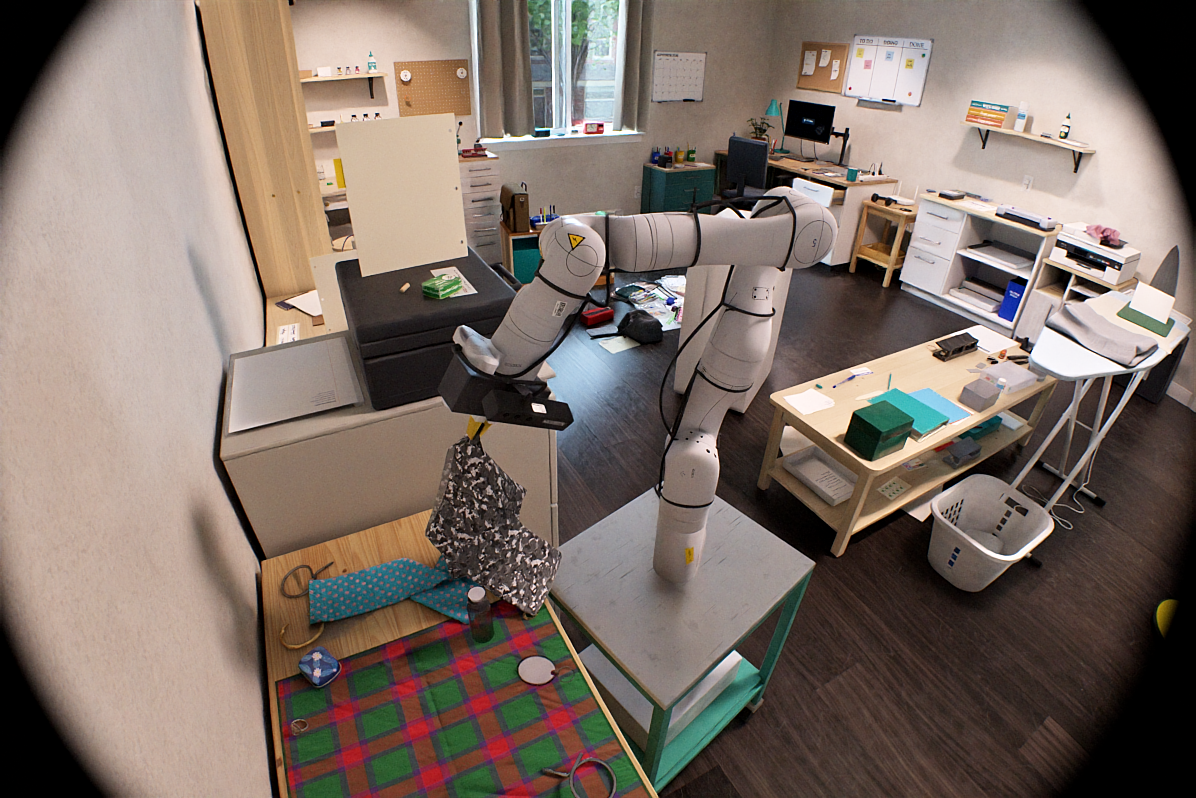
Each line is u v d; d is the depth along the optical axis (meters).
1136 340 1.469
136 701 0.387
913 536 2.041
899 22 3.986
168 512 0.594
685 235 0.665
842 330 3.565
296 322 1.887
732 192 4.878
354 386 1.006
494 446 1.084
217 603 0.674
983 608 1.746
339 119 3.871
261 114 1.781
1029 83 3.279
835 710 1.478
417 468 1.024
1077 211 3.246
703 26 4.786
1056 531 2.032
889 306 3.925
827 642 1.667
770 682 1.560
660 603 1.039
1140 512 2.090
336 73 3.711
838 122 4.779
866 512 1.990
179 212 0.977
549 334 0.679
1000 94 3.484
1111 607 1.695
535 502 1.216
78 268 0.486
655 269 0.694
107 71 0.635
